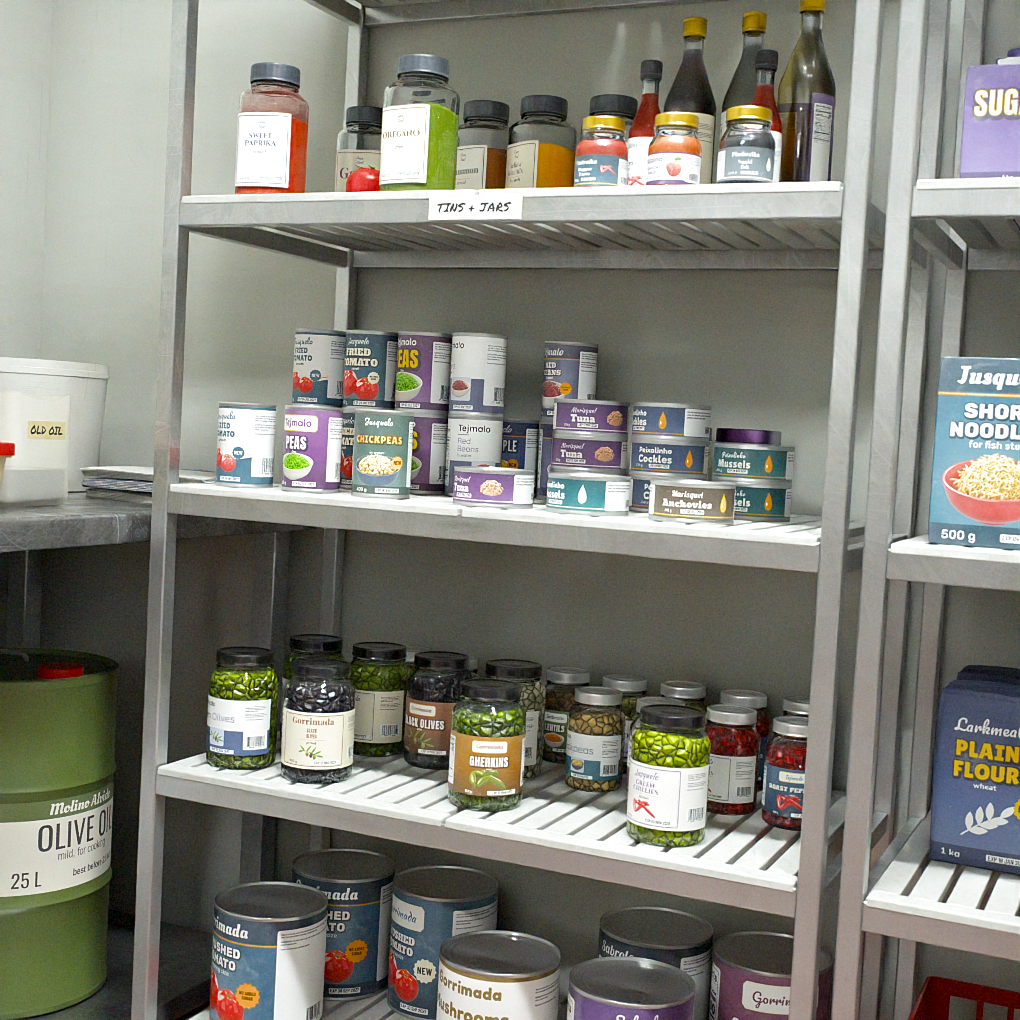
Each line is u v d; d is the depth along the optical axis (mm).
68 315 2494
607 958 1809
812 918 1520
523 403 2136
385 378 1984
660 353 2045
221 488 1824
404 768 1949
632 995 1699
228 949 1898
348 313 2227
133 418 2441
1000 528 1471
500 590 2161
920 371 1866
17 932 1957
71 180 2483
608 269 2066
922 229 1553
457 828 1694
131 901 2472
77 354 2488
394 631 2239
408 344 1943
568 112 2094
